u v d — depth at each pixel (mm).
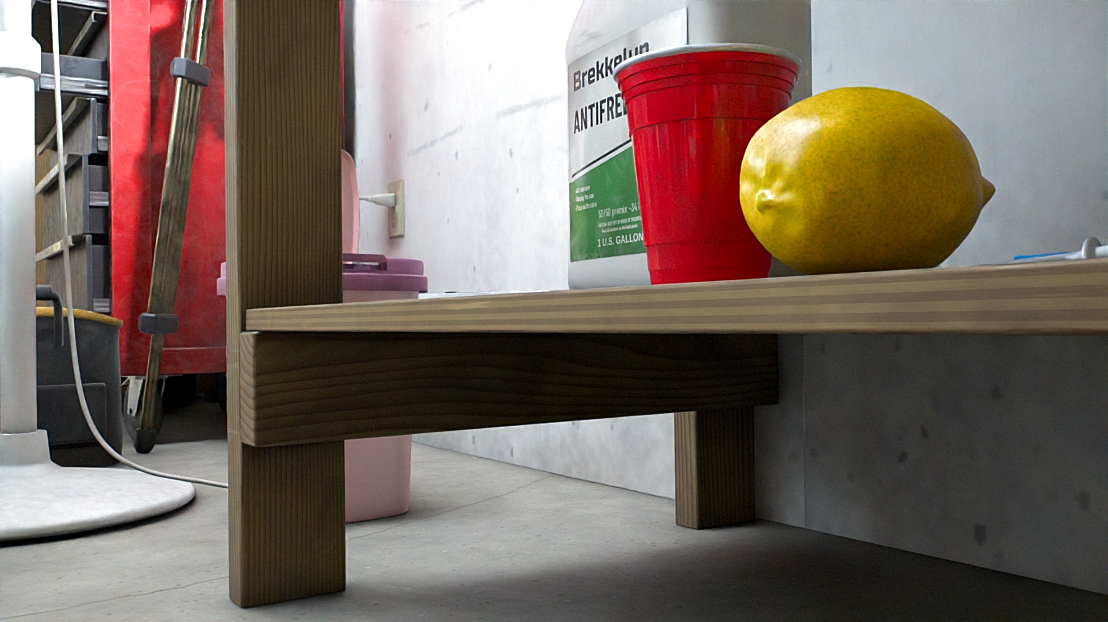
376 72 1988
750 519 1092
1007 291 243
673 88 471
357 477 1112
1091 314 226
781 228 345
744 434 1089
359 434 794
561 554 949
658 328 355
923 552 930
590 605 777
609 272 655
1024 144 844
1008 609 753
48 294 1424
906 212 331
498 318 450
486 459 1613
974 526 886
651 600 789
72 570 910
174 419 2373
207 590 835
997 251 865
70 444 1506
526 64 1513
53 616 766
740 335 1035
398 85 1901
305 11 813
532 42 1498
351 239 1295
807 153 333
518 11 1532
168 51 1878
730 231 473
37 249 2618
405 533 1052
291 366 763
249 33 787
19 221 1177
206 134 1916
